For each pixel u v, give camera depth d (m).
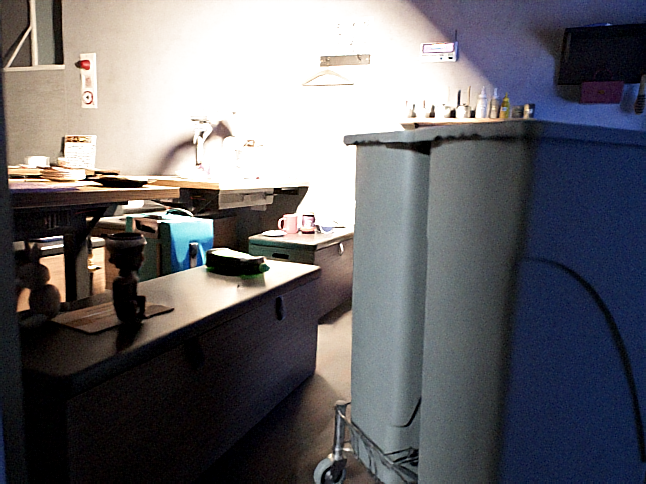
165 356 1.110
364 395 1.143
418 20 3.331
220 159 3.109
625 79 2.920
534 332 0.769
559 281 0.768
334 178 3.708
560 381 0.811
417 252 0.991
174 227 2.104
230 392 1.389
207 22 3.933
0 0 4.928
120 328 1.114
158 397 1.102
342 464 1.247
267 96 3.824
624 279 0.818
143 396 1.056
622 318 0.835
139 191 1.769
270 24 3.734
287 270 1.809
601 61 2.953
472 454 0.821
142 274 2.257
